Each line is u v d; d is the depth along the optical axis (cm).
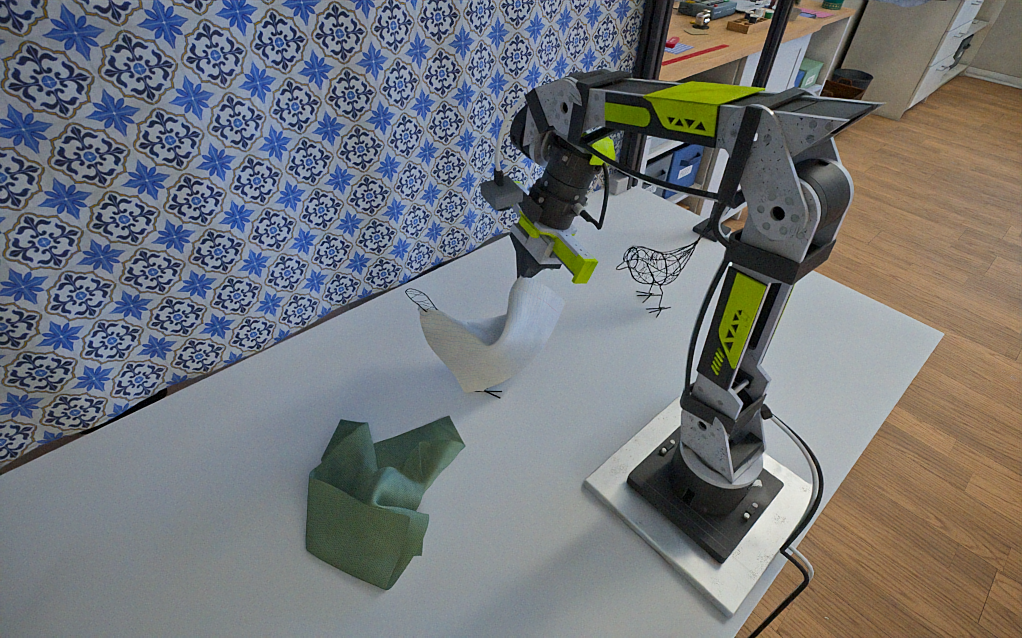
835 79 362.8
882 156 327.4
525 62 90.9
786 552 60.0
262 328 81.9
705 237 113.2
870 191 292.2
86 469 67.3
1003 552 141.4
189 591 57.0
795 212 39.8
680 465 62.5
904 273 235.3
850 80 350.3
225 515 63.5
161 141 60.0
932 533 144.6
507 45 87.2
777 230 41.5
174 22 55.4
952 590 133.5
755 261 43.9
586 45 100.0
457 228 100.4
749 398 58.0
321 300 88.2
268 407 75.6
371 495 60.8
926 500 152.0
